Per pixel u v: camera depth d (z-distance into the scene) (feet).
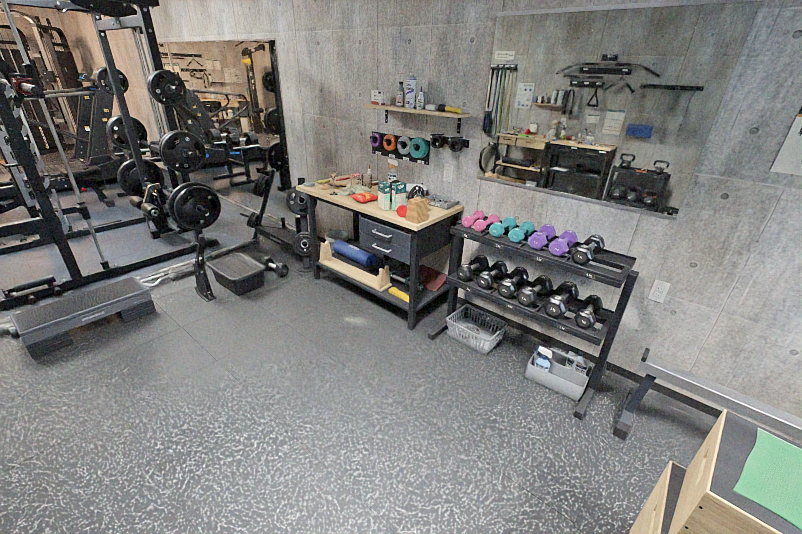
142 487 5.196
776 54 4.724
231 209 15.289
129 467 5.445
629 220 6.437
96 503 4.988
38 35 18.754
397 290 8.896
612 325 6.259
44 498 5.022
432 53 7.745
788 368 5.719
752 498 2.866
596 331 6.199
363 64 8.997
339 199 8.585
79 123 17.841
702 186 5.643
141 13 8.941
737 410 5.325
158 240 12.396
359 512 5.000
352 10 8.671
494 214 7.378
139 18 9.085
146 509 4.942
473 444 5.977
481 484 5.399
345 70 9.429
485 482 5.427
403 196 7.976
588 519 5.021
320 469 5.517
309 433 6.054
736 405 5.311
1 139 10.317
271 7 10.391
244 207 15.518
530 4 6.294
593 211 6.764
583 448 5.981
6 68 7.738
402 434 6.097
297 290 9.917
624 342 7.209
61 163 17.625
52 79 19.528
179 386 6.839
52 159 21.770
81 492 5.108
